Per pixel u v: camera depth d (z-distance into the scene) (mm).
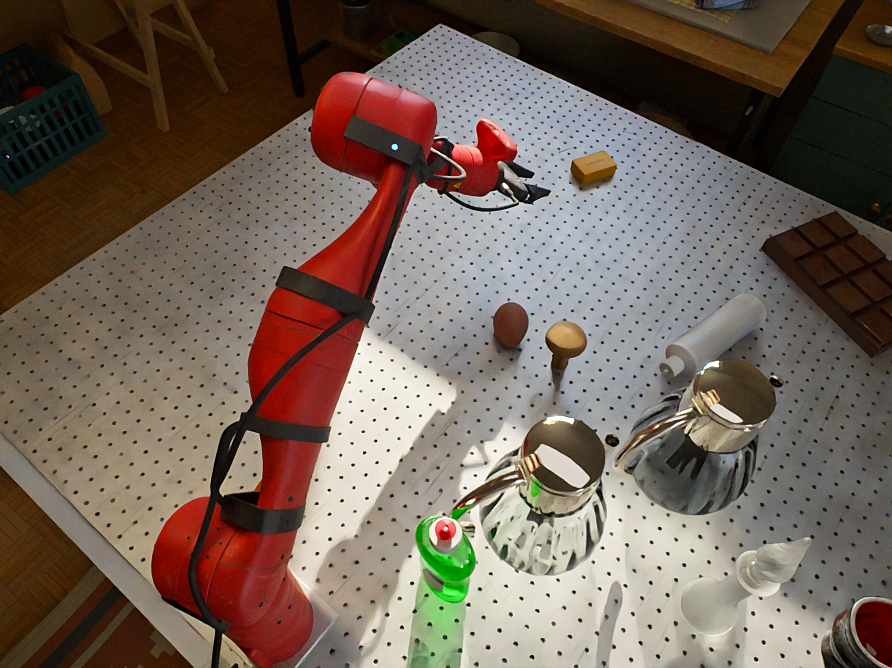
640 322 1142
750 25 1584
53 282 1149
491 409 1034
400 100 594
